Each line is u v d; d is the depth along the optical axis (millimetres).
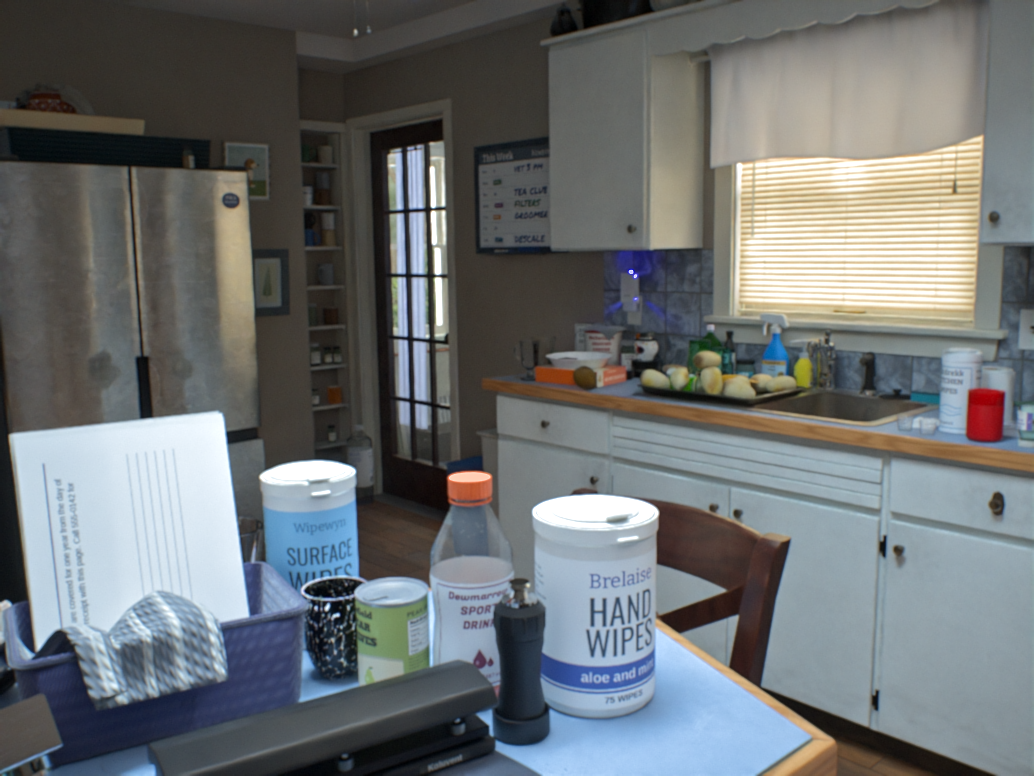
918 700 2370
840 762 2521
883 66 2814
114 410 3294
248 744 749
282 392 4688
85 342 3204
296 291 4686
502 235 4264
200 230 3439
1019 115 2324
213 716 918
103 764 858
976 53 2603
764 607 1198
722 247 3386
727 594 1260
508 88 4145
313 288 5100
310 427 4816
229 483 1068
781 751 865
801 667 2618
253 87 4425
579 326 3731
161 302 3371
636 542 914
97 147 3349
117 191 3230
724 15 2943
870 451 2417
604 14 3358
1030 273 2636
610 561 904
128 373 3317
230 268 3535
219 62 4301
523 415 3365
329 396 5289
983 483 2193
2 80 3707
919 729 2376
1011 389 2391
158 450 1037
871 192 2983
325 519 1083
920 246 2887
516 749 877
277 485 1073
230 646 914
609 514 931
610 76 3288
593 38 3353
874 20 2783
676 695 978
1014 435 2278
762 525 2664
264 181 4491
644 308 3697
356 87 5011
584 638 917
